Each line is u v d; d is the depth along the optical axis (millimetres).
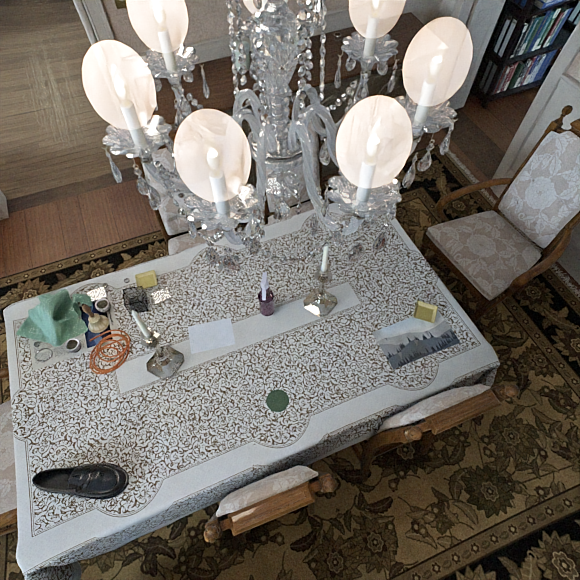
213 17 2615
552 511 2117
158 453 1536
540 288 2777
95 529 1410
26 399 1641
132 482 1487
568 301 2726
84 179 3329
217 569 1995
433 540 2051
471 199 3183
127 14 2437
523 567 2002
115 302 1863
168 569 1998
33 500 1462
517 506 2126
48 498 1465
